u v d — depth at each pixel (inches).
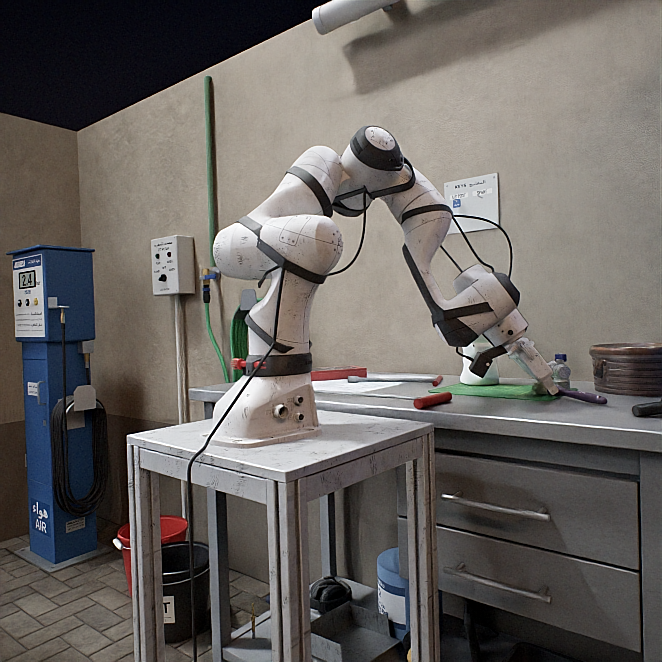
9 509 110.82
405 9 69.77
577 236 57.79
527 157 60.78
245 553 92.06
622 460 35.39
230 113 90.93
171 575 71.44
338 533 79.35
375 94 73.00
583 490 36.60
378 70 72.59
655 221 53.30
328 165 43.20
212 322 95.53
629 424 35.17
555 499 37.76
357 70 74.69
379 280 73.54
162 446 36.13
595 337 57.00
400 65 70.48
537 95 59.89
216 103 93.05
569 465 37.46
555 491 37.74
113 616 80.20
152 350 107.16
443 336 44.54
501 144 62.56
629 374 46.58
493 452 40.81
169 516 93.28
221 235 39.67
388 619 61.82
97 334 120.07
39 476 100.18
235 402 33.75
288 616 28.75
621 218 55.14
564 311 58.85
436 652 39.99
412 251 46.04
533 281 60.80
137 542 38.63
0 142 110.45
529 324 61.22
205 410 61.37
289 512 28.73
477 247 64.75
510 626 63.70
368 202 48.12
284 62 83.03
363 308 75.32
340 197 46.39
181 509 102.89
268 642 61.87
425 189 46.04
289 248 36.46
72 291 98.90
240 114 89.43
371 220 74.04
